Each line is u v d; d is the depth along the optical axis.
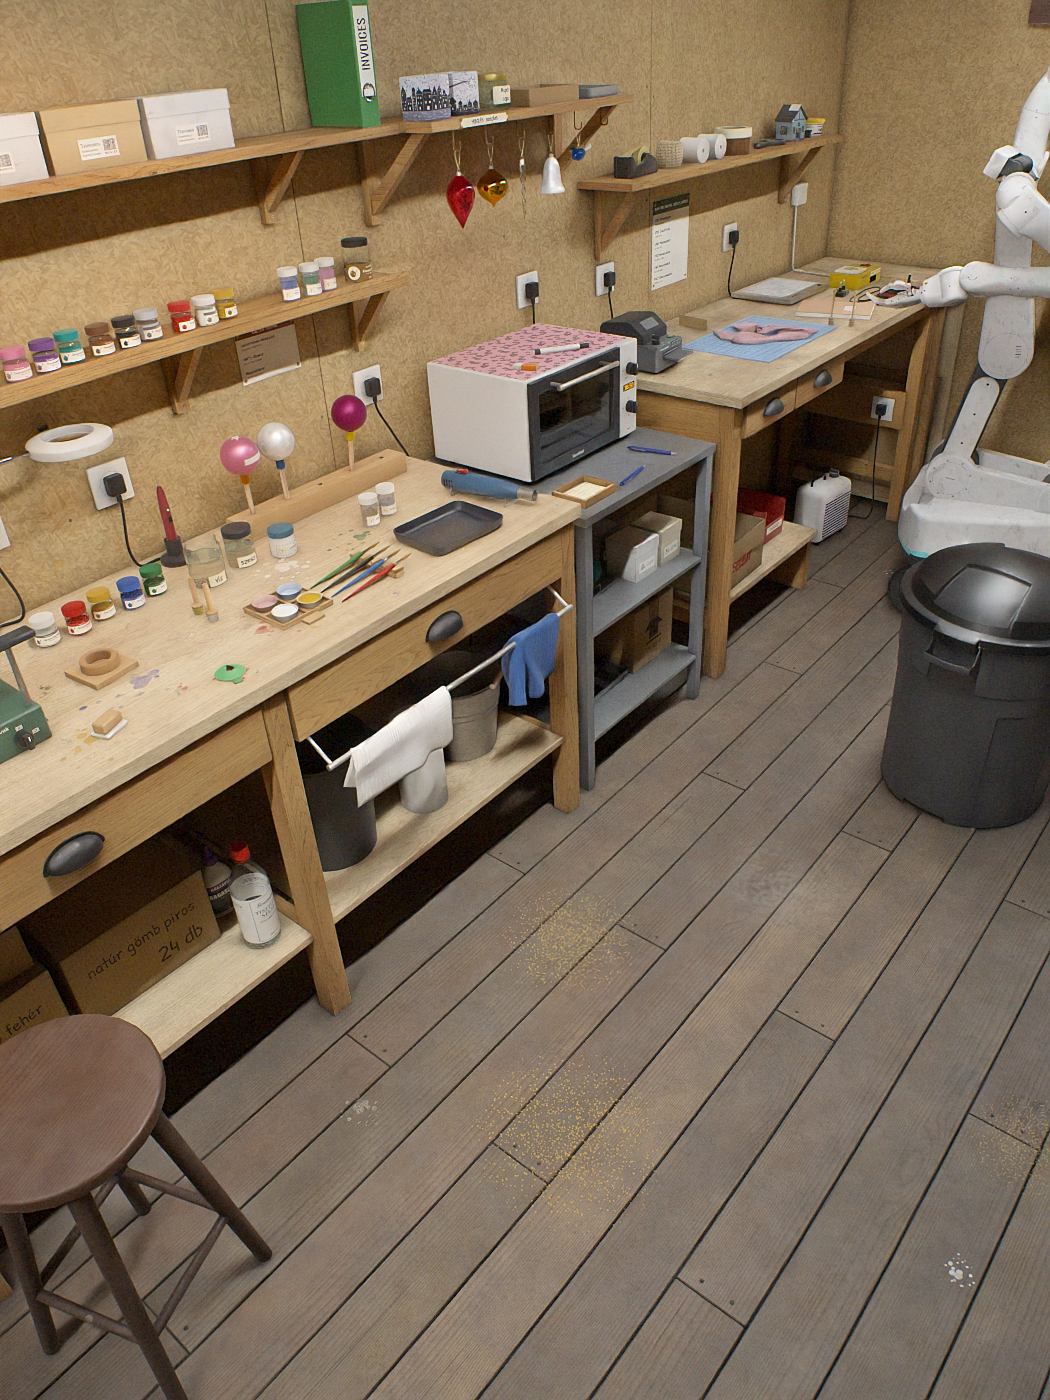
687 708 3.057
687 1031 2.100
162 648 1.803
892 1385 1.529
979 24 3.329
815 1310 1.630
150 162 1.679
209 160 1.751
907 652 2.467
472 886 2.484
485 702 2.400
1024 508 3.227
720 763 2.829
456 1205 1.814
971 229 3.651
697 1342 1.600
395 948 2.331
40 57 1.635
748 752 2.864
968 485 3.264
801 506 3.852
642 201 3.008
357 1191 1.846
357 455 2.477
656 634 2.954
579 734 2.671
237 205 2.005
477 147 2.439
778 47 3.292
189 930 1.971
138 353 1.794
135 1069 1.402
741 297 3.490
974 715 2.371
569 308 2.913
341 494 2.300
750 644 3.338
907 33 3.479
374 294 2.161
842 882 2.427
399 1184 1.853
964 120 3.497
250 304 2.069
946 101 3.504
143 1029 1.864
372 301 2.251
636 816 2.665
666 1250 1.726
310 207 2.137
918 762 2.544
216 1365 1.605
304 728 1.806
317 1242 1.769
